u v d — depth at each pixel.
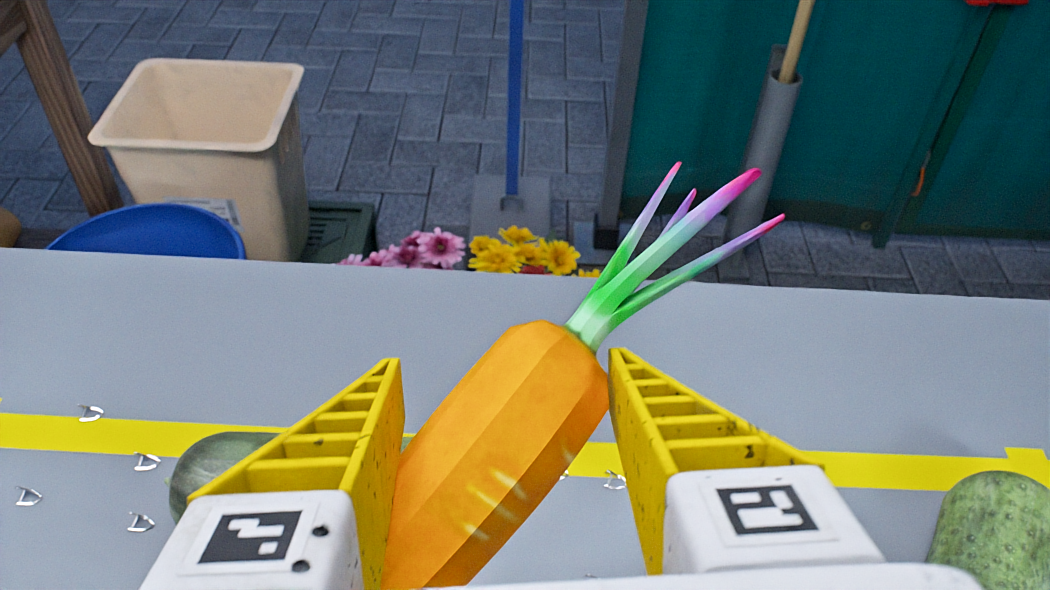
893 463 0.437
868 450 0.443
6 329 0.480
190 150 1.097
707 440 0.138
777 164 1.617
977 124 1.671
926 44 1.553
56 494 0.406
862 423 0.456
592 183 2.030
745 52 1.610
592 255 1.835
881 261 1.869
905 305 0.522
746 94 1.682
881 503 0.420
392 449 0.170
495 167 2.062
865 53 1.577
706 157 1.783
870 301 0.524
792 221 1.886
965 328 0.510
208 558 0.109
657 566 0.137
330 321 0.494
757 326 0.505
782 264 1.849
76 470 0.416
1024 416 0.463
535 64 2.419
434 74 2.359
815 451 0.441
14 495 0.404
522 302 0.511
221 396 0.452
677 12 1.526
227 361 0.470
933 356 0.493
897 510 0.418
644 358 0.483
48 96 1.249
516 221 1.702
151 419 0.439
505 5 2.675
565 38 2.547
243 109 1.274
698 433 0.148
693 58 1.593
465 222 1.908
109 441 0.428
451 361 0.476
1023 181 1.766
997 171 1.750
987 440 0.450
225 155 1.102
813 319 0.511
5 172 1.976
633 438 0.158
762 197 1.656
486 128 2.178
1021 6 1.492
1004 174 1.754
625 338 0.494
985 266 1.871
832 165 1.770
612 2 2.721
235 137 1.307
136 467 0.418
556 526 0.405
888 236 1.872
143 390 0.453
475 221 1.697
